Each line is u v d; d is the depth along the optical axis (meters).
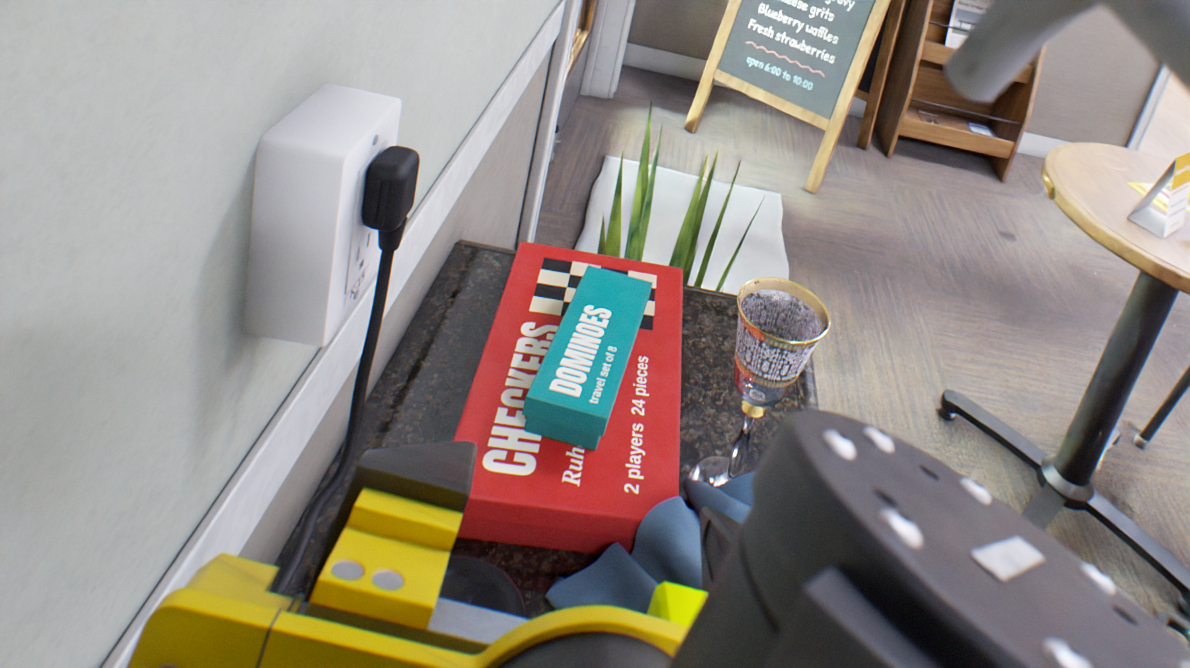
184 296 0.353
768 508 0.084
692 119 3.043
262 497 0.481
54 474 0.292
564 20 1.301
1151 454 2.029
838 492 0.079
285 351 0.483
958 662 0.066
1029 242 2.895
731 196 2.675
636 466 0.642
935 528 0.086
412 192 0.440
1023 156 3.617
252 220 0.400
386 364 0.727
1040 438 1.987
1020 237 2.914
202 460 0.407
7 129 0.234
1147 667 0.081
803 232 2.596
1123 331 1.658
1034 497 1.716
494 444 0.629
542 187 1.479
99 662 0.353
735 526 0.237
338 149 0.396
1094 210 1.504
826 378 2.001
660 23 3.446
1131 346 1.647
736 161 2.929
